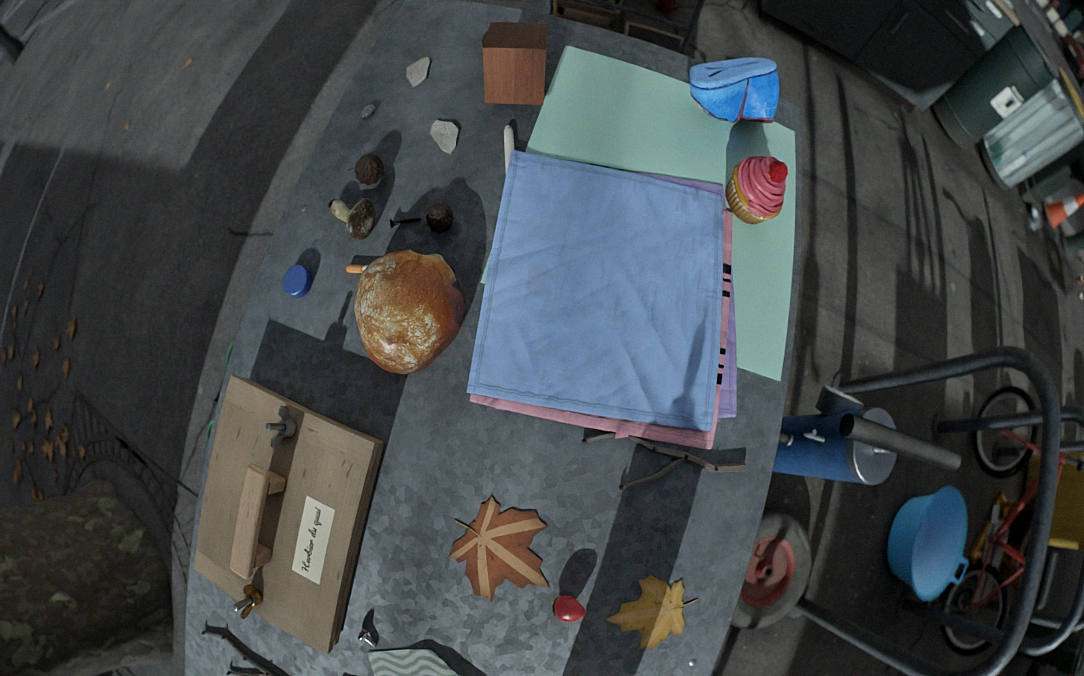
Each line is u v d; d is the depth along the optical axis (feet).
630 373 1.192
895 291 4.166
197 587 1.001
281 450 1.024
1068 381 4.102
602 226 1.268
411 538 1.093
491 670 1.020
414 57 1.418
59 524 2.127
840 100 4.753
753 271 1.276
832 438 1.758
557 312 1.213
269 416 1.041
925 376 2.608
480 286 1.242
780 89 4.682
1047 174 3.993
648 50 1.460
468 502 1.121
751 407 1.197
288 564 0.960
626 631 1.057
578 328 1.209
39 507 2.005
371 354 1.068
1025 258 4.559
